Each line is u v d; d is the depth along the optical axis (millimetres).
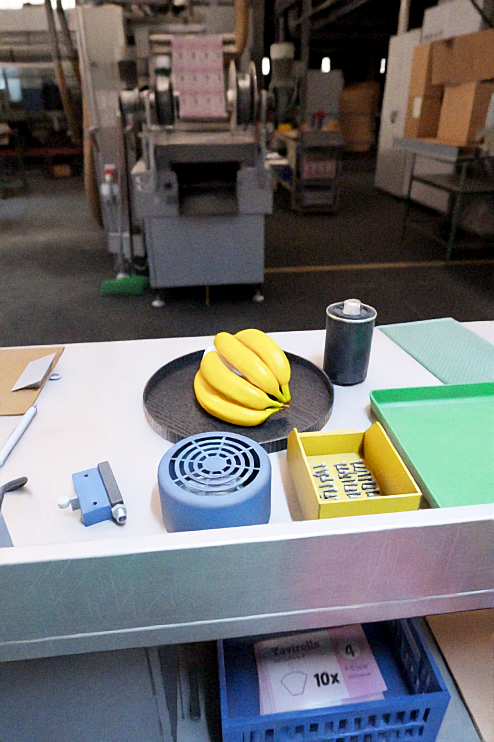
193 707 975
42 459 656
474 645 1083
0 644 435
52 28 7358
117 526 552
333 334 778
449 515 428
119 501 553
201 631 456
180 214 3047
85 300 3575
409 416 728
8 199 7292
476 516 427
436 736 910
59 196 7466
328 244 4874
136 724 722
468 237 4702
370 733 937
